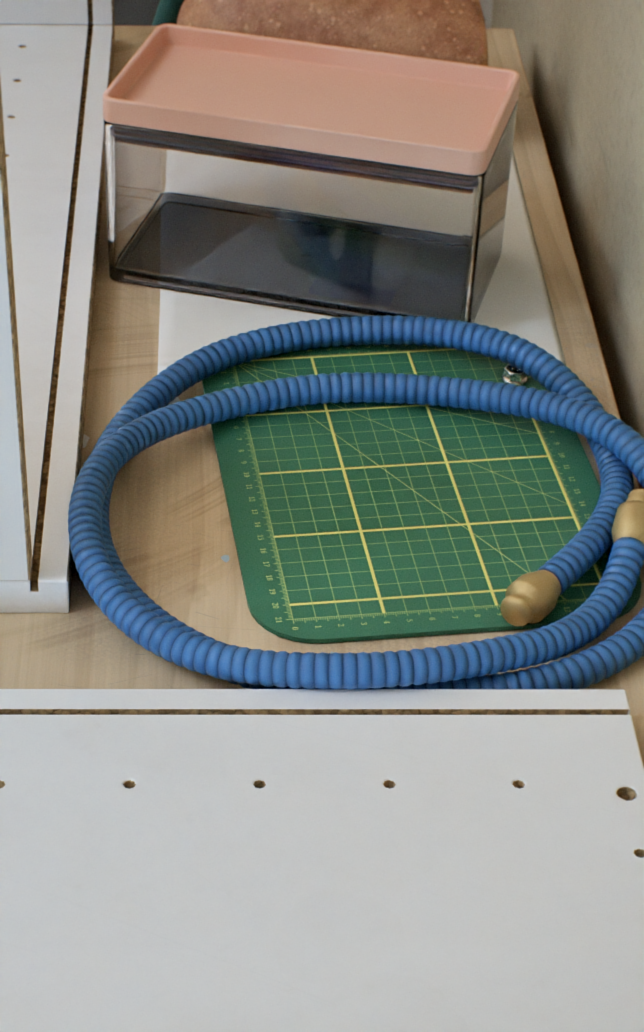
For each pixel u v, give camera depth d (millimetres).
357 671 837
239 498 973
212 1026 711
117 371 1061
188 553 945
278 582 924
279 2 1238
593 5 1190
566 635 873
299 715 834
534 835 784
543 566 909
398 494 977
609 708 840
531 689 858
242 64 1120
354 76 1110
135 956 735
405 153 1032
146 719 831
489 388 1015
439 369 1061
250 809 792
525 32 1442
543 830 786
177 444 1012
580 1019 716
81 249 1121
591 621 884
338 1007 718
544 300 1121
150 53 1119
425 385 1024
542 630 869
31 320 1064
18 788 799
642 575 937
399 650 846
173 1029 710
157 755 815
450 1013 717
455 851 777
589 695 846
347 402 1033
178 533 956
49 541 920
